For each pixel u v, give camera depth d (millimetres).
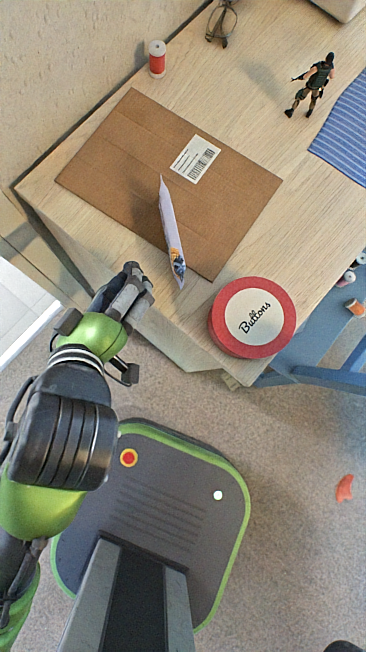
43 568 1095
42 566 1096
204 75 552
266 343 430
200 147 526
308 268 504
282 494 1152
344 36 571
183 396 1195
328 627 1092
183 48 559
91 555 854
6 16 355
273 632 1085
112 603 649
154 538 881
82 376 311
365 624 1096
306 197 522
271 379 941
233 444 1174
